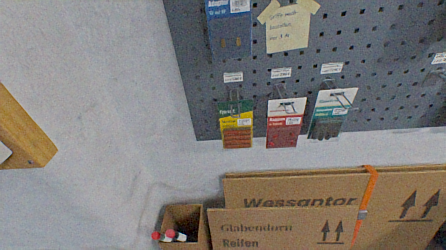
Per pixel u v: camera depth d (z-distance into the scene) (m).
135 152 0.791
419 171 0.747
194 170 0.876
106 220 0.669
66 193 0.557
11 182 0.542
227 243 0.969
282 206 0.873
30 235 0.778
